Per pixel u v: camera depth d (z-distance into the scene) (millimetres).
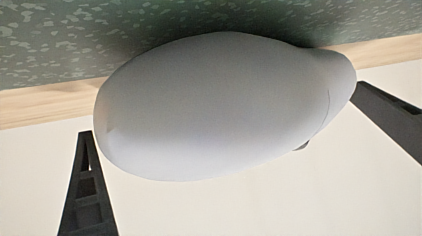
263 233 197
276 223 201
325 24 111
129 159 89
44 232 165
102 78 115
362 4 100
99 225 78
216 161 89
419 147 122
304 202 208
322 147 218
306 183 211
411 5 112
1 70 87
